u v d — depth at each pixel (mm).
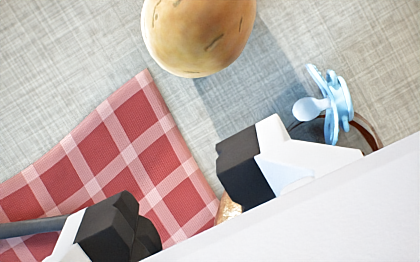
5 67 353
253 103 360
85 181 366
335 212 61
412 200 56
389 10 351
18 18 348
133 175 366
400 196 58
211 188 369
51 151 362
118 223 113
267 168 101
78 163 364
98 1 348
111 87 357
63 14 348
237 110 360
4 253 373
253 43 353
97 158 363
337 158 85
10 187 365
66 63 354
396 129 364
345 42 354
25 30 350
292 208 65
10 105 357
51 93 357
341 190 64
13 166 364
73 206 369
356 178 64
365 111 362
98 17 349
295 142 99
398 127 364
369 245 54
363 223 57
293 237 61
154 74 356
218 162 110
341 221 59
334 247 56
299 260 57
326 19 352
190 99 359
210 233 71
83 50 352
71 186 366
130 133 361
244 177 105
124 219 116
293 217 64
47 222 363
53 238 372
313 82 358
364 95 360
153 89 356
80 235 113
